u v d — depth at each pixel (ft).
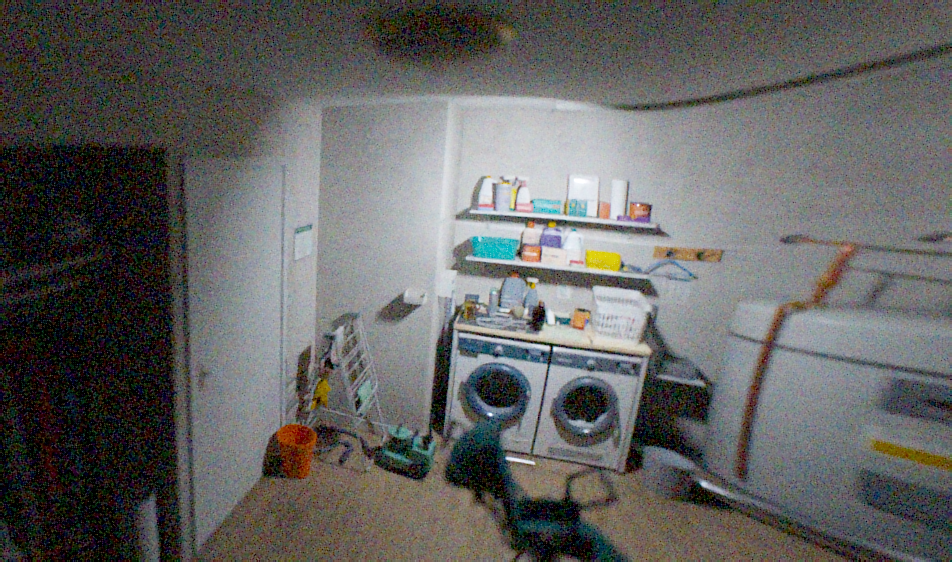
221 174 8.115
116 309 7.009
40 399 5.672
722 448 9.953
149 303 7.566
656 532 8.552
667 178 10.277
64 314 7.628
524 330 10.743
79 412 6.467
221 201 8.200
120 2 3.468
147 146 6.764
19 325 6.311
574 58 4.863
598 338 10.107
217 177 8.020
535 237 11.911
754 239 9.918
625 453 9.845
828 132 9.477
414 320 11.376
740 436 9.623
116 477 8.783
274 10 3.746
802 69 6.955
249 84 7.697
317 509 9.732
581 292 11.771
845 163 9.489
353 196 11.559
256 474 10.512
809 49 5.725
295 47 5.080
